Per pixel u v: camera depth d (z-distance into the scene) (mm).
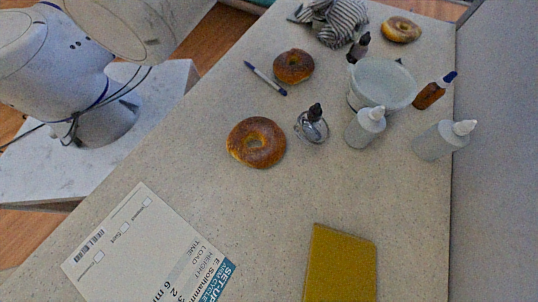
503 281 215
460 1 2262
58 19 384
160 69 667
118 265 268
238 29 1948
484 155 307
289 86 444
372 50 515
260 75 452
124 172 335
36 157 497
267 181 332
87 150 510
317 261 257
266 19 579
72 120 441
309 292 241
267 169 343
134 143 523
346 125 393
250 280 263
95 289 255
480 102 363
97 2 152
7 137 1291
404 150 367
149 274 264
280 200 317
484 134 324
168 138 370
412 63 492
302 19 556
